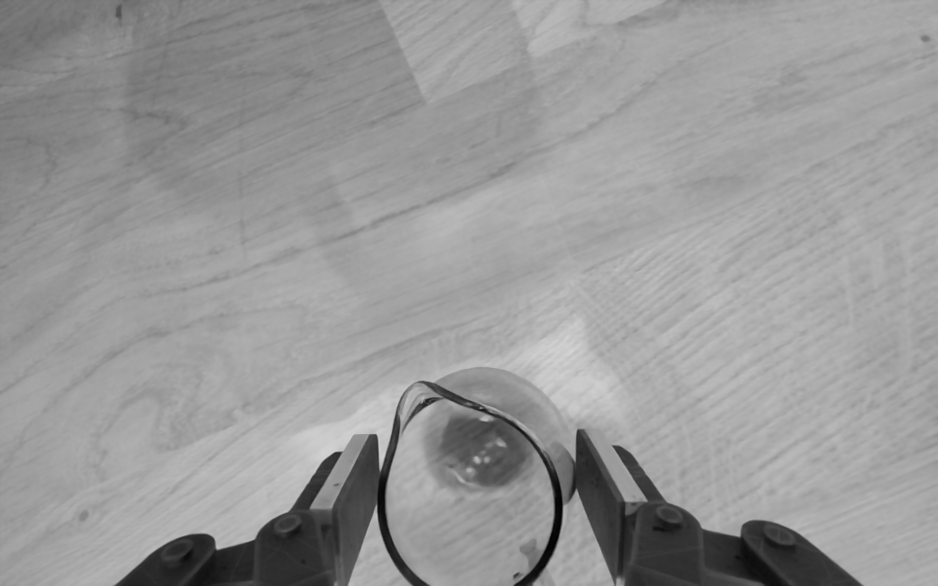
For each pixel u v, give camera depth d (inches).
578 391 7.18
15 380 8.19
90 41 9.89
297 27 9.42
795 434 6.73
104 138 9.25
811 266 7.27
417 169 8.37
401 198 8.27
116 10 10.03
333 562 3.56
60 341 8.28
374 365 7.60
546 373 7.29
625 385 7.13
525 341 7.44
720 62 8.26
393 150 8.52
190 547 2.99
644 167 7.94
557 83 8.50
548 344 7.39
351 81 8.97
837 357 6.92
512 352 7.42
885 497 6.43
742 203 7.62
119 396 7.92
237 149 8.87
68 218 8.89
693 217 7.64
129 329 8.20
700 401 6.96
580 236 7.76
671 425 6.93
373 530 7.00
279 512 7.20
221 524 7.25
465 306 7.68
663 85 8.27
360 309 7.85
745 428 6.81
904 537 6.29
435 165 8.36
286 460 7.38
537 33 8.80
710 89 8.16
